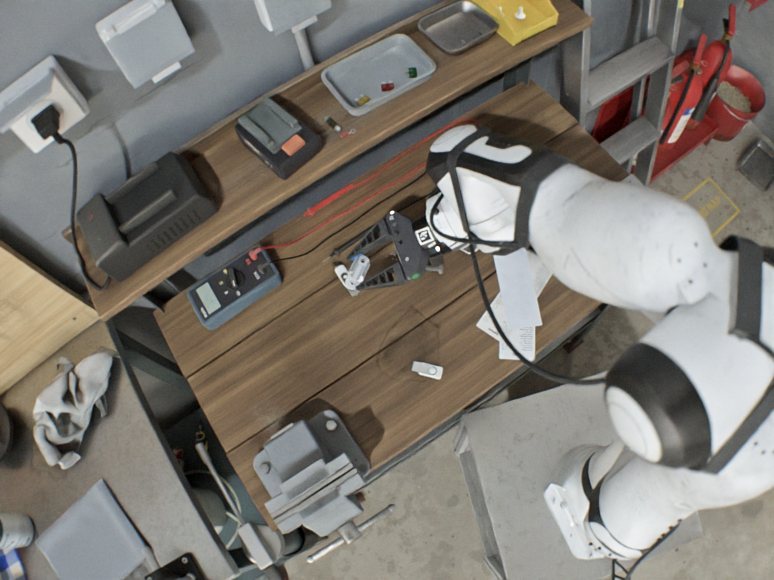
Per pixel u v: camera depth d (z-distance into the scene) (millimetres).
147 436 856
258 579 1507
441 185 690
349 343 943
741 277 355
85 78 598
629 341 1694
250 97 815
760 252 370
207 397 926
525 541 915
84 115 599
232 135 799
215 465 1507
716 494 398
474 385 896
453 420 1354
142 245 688
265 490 858
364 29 836
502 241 556
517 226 533
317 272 998
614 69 1103
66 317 877
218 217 745
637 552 569
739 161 1870
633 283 389
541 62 1232
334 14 774
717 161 1921
